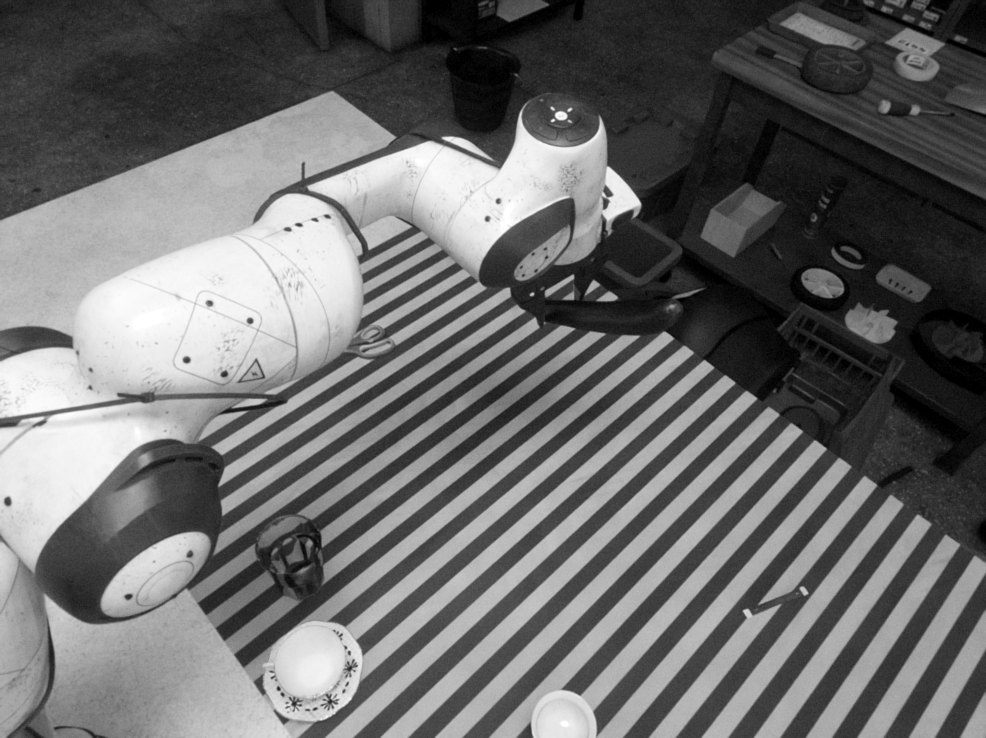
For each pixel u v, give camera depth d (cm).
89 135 292.6
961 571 112.2
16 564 44.2
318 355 49.2
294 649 95.5
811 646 103.2
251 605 101.4
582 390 129.4
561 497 115.5
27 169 276.7
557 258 67.5
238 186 158.6
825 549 113.0
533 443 121.6
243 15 362.4
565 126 60.8
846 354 216.6
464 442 120.8
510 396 127.5
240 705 93.4
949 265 278.2
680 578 108.3
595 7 394.7
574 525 112.6
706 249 244.3
